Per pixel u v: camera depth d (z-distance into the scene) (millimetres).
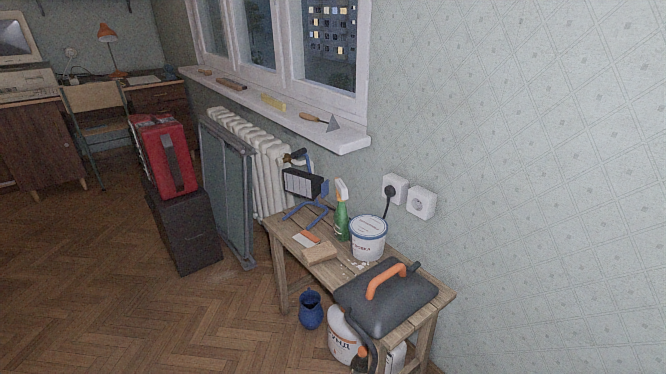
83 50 2733
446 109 870
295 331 1477
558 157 693
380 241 1078
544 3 627
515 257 847
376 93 1056
